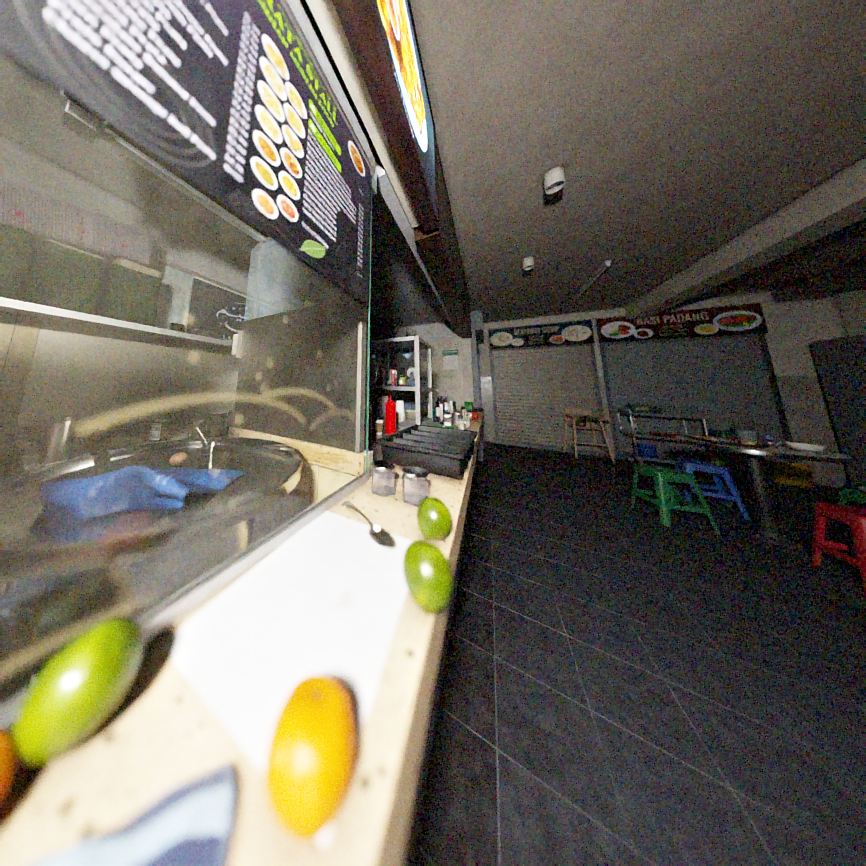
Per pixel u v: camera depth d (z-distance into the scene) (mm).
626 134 1425
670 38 1038
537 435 4625
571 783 659
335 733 167
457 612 1157
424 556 316
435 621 308
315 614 299
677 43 1052
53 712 170
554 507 2246
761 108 1279
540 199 1922
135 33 281
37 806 159
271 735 170
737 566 1526
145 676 231
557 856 554
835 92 1205
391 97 719
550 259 2782
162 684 225
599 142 1475
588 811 615
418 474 595
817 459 1618
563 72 1158
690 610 1202
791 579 1428
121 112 266
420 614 303
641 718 795
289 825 143
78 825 153
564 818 604
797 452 1735
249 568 371
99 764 177
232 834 151
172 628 277
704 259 2635
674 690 873
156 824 142
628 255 2659
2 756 157
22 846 146
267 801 164
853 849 573
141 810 149
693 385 3683
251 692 221
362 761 182
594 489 2696
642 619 1147
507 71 1159
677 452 3675
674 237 2337
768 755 720
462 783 654
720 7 952
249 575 357
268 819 157
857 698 864
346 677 235
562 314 4693
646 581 1382
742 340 3499
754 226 2139
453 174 1721
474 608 1180
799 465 3067
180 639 265
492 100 1277
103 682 187
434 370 4190
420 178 992
